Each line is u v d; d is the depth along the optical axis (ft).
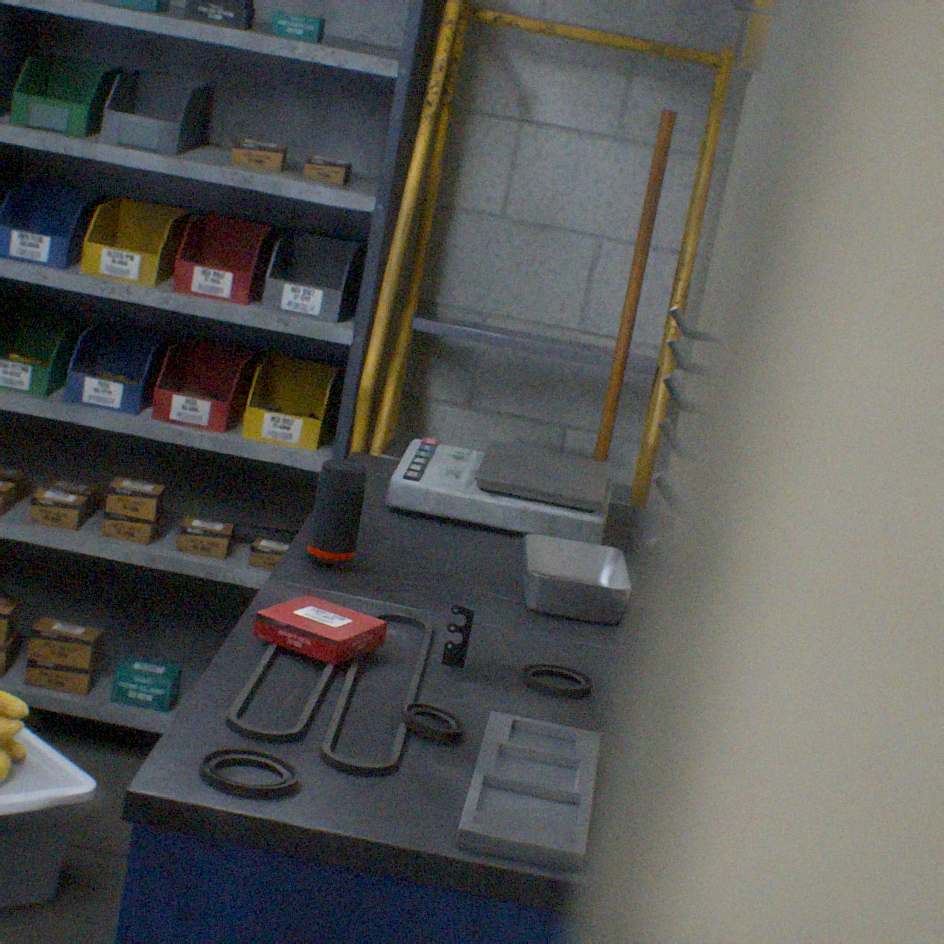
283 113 15.820
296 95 15.785
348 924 7.634
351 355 15.084
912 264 0.359
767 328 0.401
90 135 15.183
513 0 15.541
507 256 15.924
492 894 7.553
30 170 16.069
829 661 0.374
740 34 15.465
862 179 0.357
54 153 16.027
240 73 15.787
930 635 0.372
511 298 15.985
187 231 15.287
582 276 15.907
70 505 15.607
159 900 7.678
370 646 9.226
